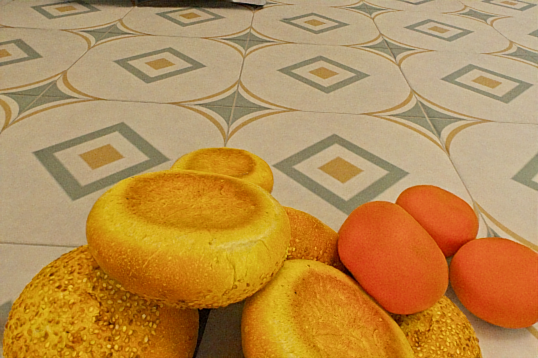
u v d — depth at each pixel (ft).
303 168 1.120
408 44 1.959
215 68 1.630
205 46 1.817
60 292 0.504
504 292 0.680
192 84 1.505
